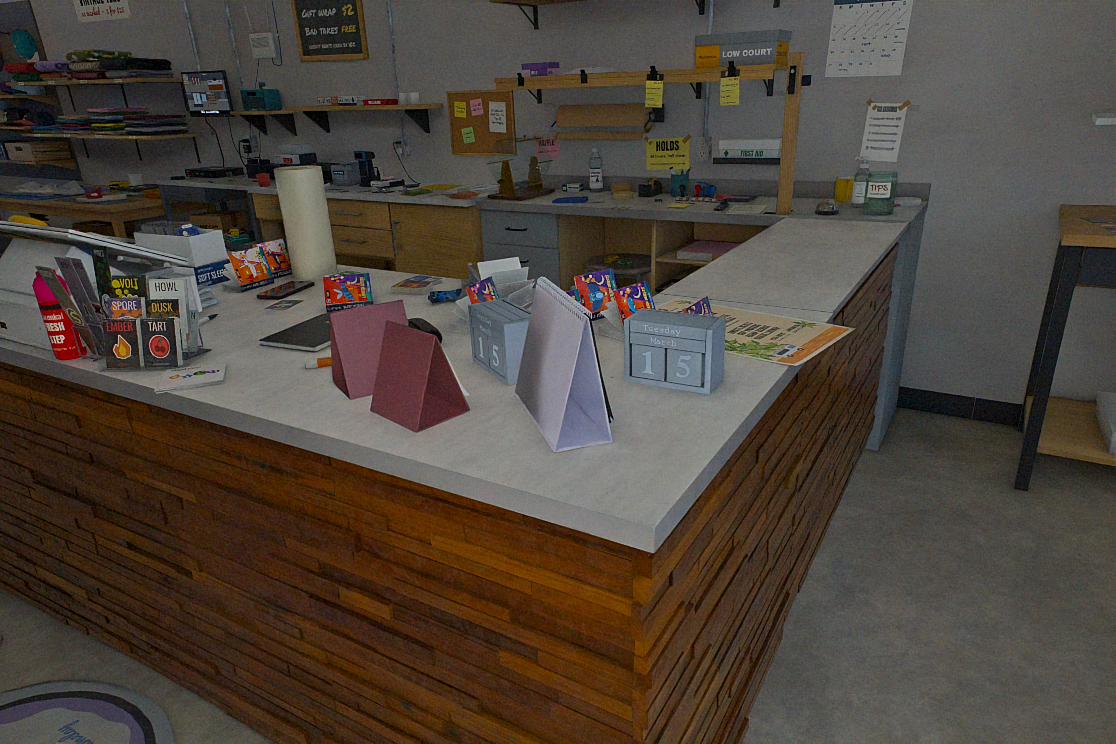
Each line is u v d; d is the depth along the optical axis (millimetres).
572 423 1134
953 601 2085
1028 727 1690
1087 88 2614
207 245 2054
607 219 3708
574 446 1060
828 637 1964
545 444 1078
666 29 3265
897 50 2852
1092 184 2693
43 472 1770
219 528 1438
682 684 1136
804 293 1782
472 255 3635
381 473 1127
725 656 1337
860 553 2301
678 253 3126
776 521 1556
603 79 3174
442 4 3799
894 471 2766
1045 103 2684
